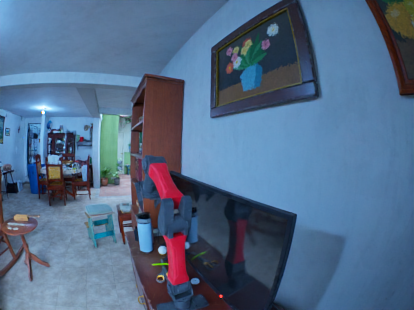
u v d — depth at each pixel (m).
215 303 0.523
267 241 0.362
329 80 0.424
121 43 1.295
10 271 0.636
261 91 0.668
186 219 0.505
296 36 0.473
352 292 0.279
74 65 1.515
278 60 0.579
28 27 0.606
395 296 0.132
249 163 0.751
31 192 3.067
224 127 0.910
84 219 2.494
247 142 0.763
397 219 0.227
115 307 0.911
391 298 0.142
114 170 5.637
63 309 0.650
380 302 0.170
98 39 1.151
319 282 0.399
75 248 1.599
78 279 1.094
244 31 0.712
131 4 0.816
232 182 0.849
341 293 0.312
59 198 3.246
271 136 0.646
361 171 0.348
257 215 0.397
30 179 3.028
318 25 0.412
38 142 4.948
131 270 1.477
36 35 0.754
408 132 0.217
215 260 0.546
